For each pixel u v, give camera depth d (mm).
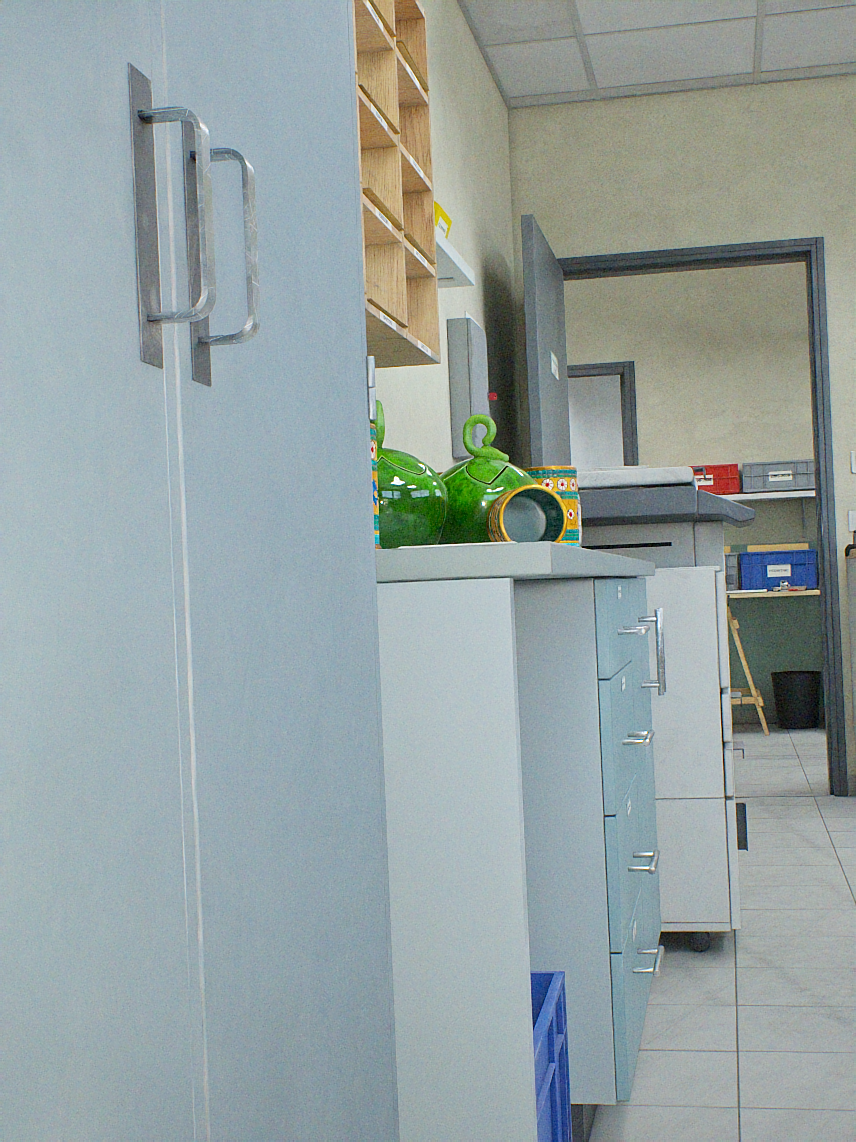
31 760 694
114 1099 769
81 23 787
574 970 2315
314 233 1227
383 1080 1334
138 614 826
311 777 1149
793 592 8163
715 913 3507
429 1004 1439
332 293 1276
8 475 683
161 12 906
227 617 972
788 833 5129
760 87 5993
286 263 1142
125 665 805
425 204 2513
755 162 5996
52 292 737
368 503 1371
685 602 3520
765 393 8943
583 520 3646
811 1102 2522
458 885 1434
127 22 849
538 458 5149
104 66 814
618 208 6091
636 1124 2452
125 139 838
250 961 988
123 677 802
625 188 6086
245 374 1031
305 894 1120
